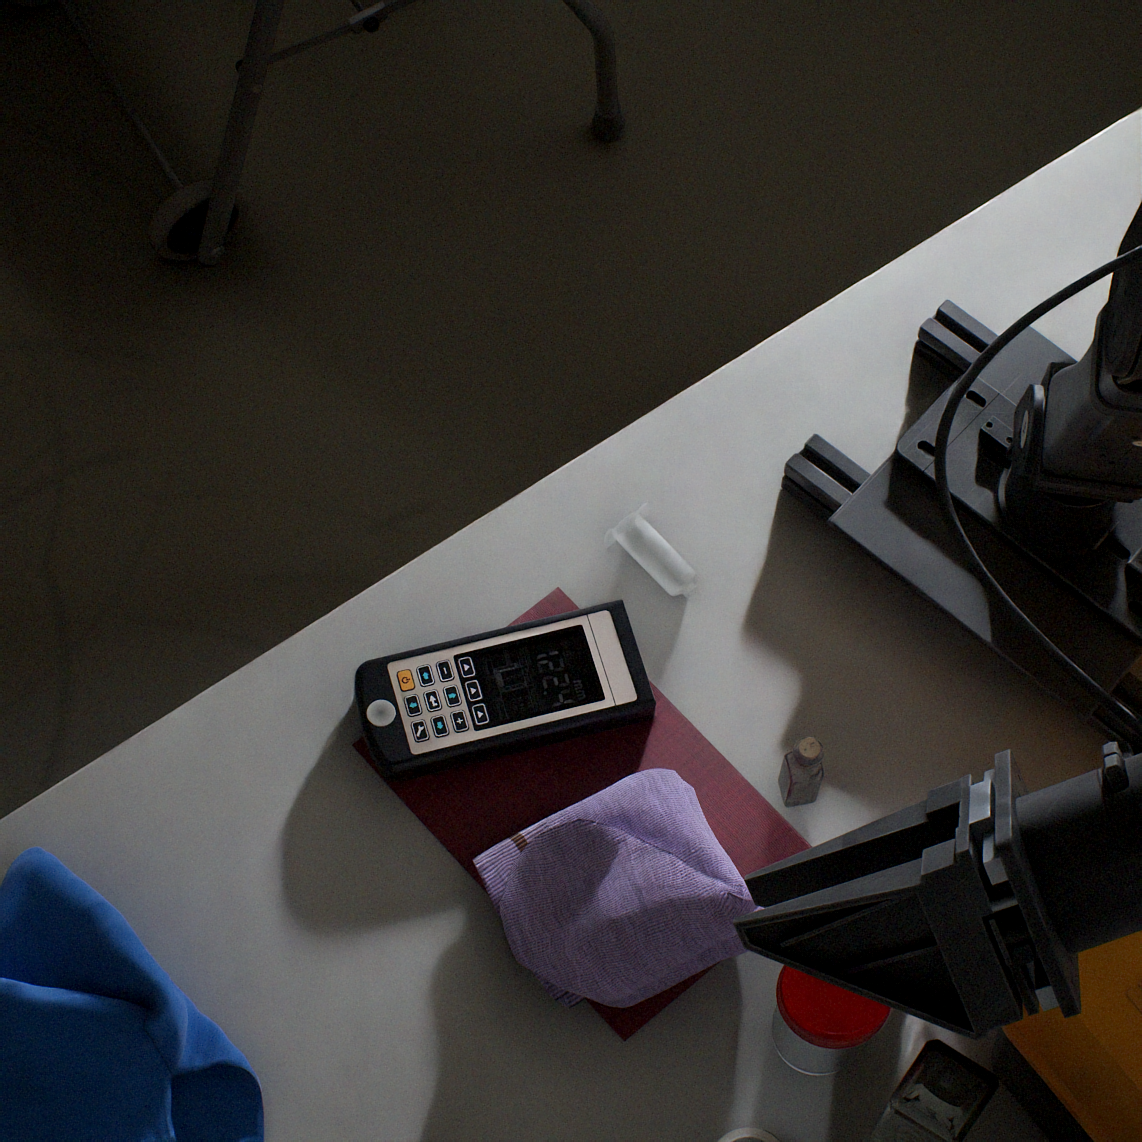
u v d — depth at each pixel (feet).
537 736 4.485
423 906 4.410
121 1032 4.149
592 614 4.588
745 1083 4.269
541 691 4.525
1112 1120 3.829
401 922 4.396
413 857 4.453
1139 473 4.090
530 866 4.326
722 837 4.474
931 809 2.979
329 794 4.505
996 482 4.654
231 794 4.501
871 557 4.628
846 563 4.740
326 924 4.391
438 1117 4.232
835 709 4.600
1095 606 4.547
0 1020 4.169
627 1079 4.270
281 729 4.562
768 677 4.628
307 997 4.327
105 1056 4.166
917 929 2.875
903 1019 4.326
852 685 4.623
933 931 2.795
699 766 4.537
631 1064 4.282
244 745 4.546
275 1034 4.294
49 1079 4.148
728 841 4.471
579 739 4.558
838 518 4.649
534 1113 4.238
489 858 4.386
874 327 4.986
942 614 4.694
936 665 4.645
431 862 4.449
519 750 4.518
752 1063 4.286
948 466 4.667
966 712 4.601
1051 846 2.812
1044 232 5.103
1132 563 4.547
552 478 4.813
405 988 4.339
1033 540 4.573
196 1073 4.213
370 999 4.328
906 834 2.985
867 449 4.855
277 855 4.449
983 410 4.725
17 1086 4.141
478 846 4.458
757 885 3.034
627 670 4.537
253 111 7.688
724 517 4.781
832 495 4.694
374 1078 4.262
